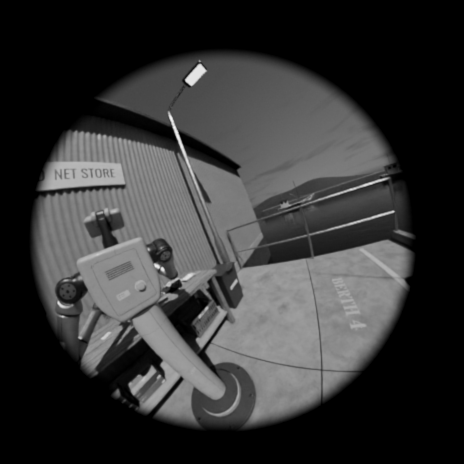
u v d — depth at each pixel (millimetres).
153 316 387
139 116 1181
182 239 1761
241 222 3753
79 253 691
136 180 1312
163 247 539
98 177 882
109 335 537
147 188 1430
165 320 433
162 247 536
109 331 584
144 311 368
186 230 1870
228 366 737
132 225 1193
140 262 408
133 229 1192
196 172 2462
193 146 2536
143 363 697
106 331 589
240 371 664
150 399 404
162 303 871
